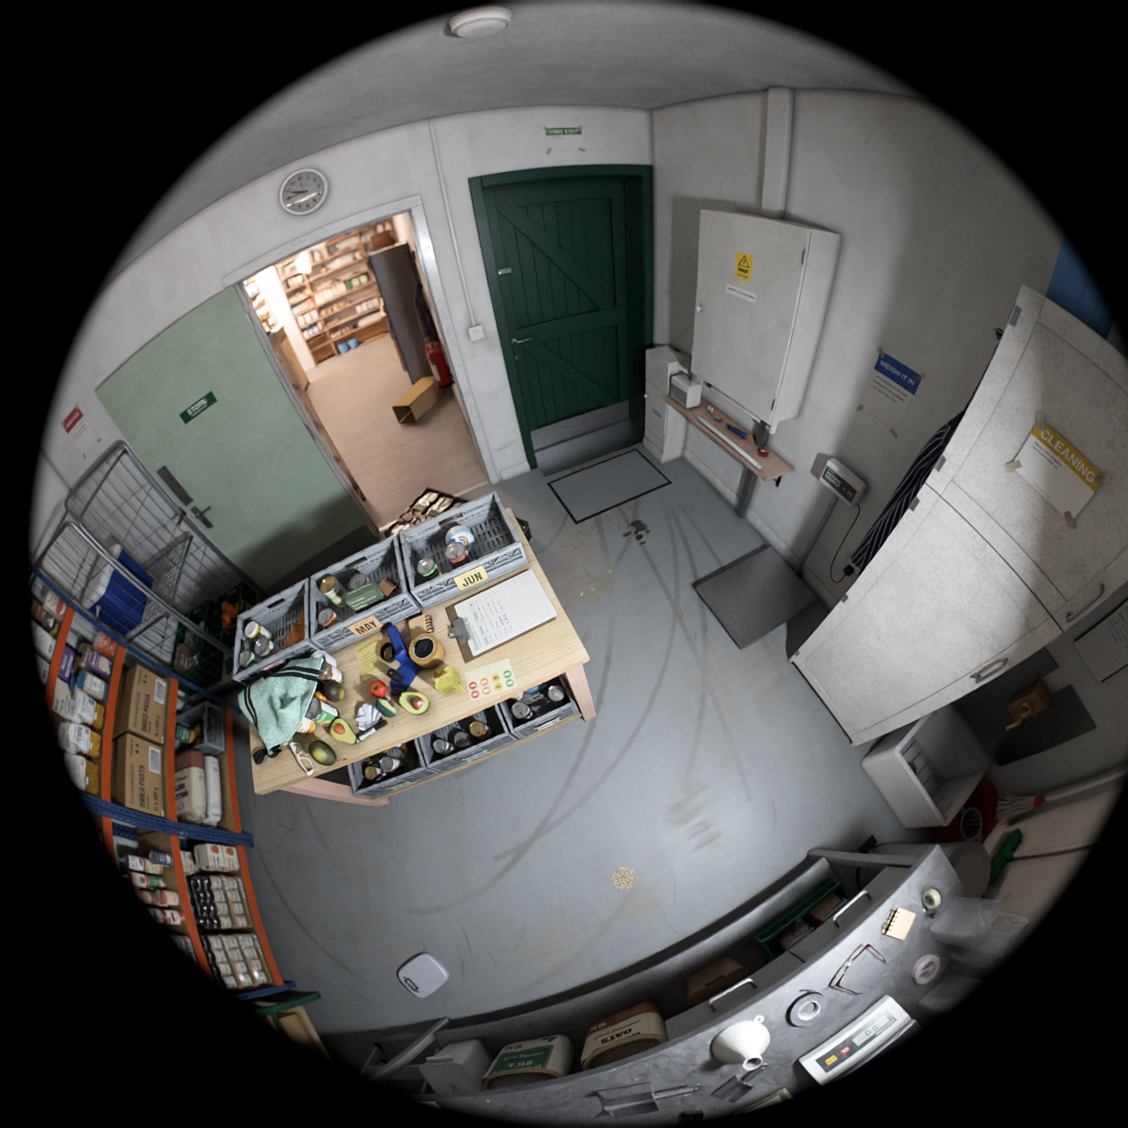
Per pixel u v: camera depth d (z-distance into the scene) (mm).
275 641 1174
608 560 2405
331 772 1631
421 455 3256
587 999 877
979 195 445
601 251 2095
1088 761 597
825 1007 412
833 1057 281
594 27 364
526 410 2798
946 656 939
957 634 880
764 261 1198
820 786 1499
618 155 1442
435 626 1211
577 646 1147
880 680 1275
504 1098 301
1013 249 467
